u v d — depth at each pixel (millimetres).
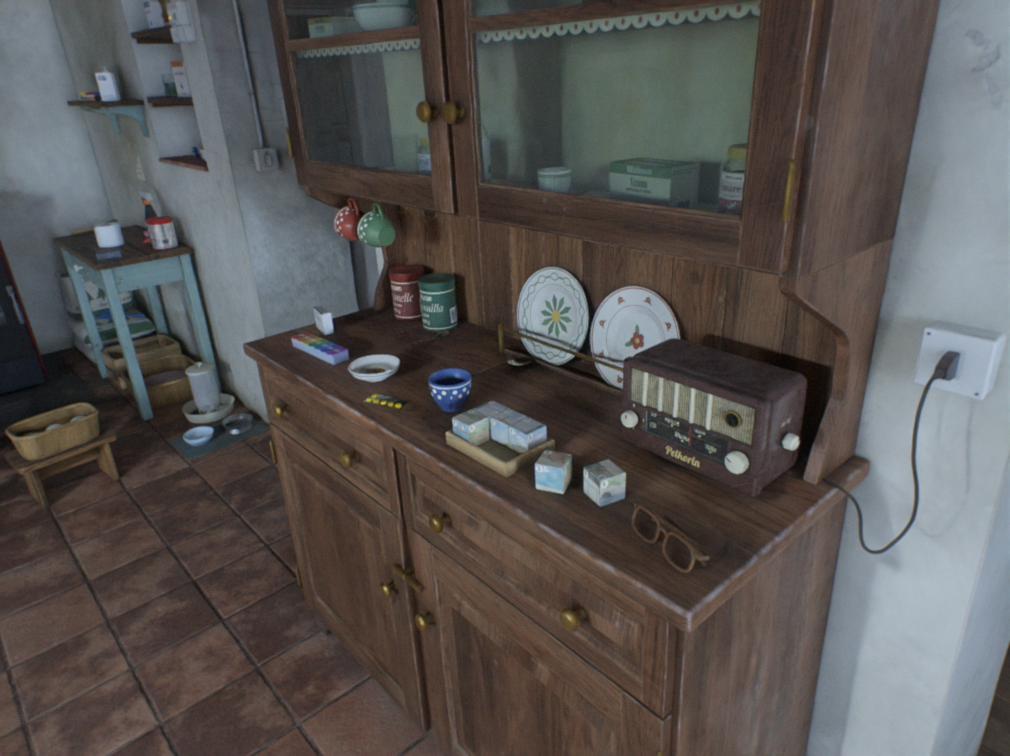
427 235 1798
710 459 1034
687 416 1048
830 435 1027
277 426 1741
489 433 1195
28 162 3995
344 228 1674
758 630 1035
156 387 3441
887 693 1210
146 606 2184
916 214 951
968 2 845
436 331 1719
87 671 1960
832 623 1249
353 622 1752
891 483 1088
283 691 1855
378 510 1425
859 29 749
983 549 1020
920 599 1112
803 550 1072
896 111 865
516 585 1109
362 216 1682
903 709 1196
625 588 879
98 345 3835
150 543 2480
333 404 1403
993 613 1228
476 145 1145
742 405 968
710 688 971
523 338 1553
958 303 945
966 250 921
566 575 1004
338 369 1532
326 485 1607
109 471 2888
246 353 1710
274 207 2840
